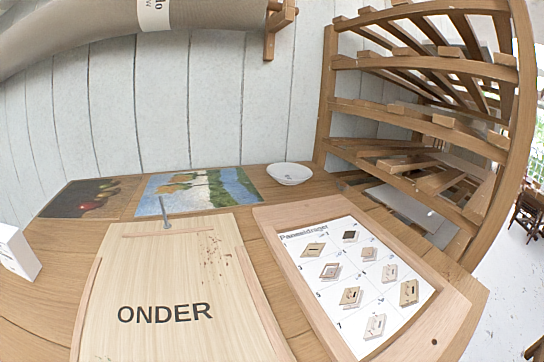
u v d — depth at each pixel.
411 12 0.210
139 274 0.158
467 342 0.061
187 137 0.460
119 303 0.117
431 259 0.199
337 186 0.420
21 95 0.175
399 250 0.218
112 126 0.367
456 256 0.231
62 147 0.312
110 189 0.323
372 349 0.103
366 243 0.248
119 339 0.083
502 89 0.148
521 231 0.862
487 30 0.930
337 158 0.671
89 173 0.375
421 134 0.811
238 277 0.181
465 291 0.125
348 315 0.144
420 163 0.390
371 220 0.285
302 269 0.207
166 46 0.349
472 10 0.097
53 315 0.063
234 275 0.183
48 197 0.320
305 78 0.511
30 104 0.208
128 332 0.093
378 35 0.440
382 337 0.112
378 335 0.116
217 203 0.327
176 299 0.143
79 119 0.316
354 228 0.284
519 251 0.627
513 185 0.104
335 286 0.181
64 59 0.229
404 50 0.254
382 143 0.614
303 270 0.206
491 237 0.132
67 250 0.152
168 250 0.202
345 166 0.702
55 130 0.286
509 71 0.082
